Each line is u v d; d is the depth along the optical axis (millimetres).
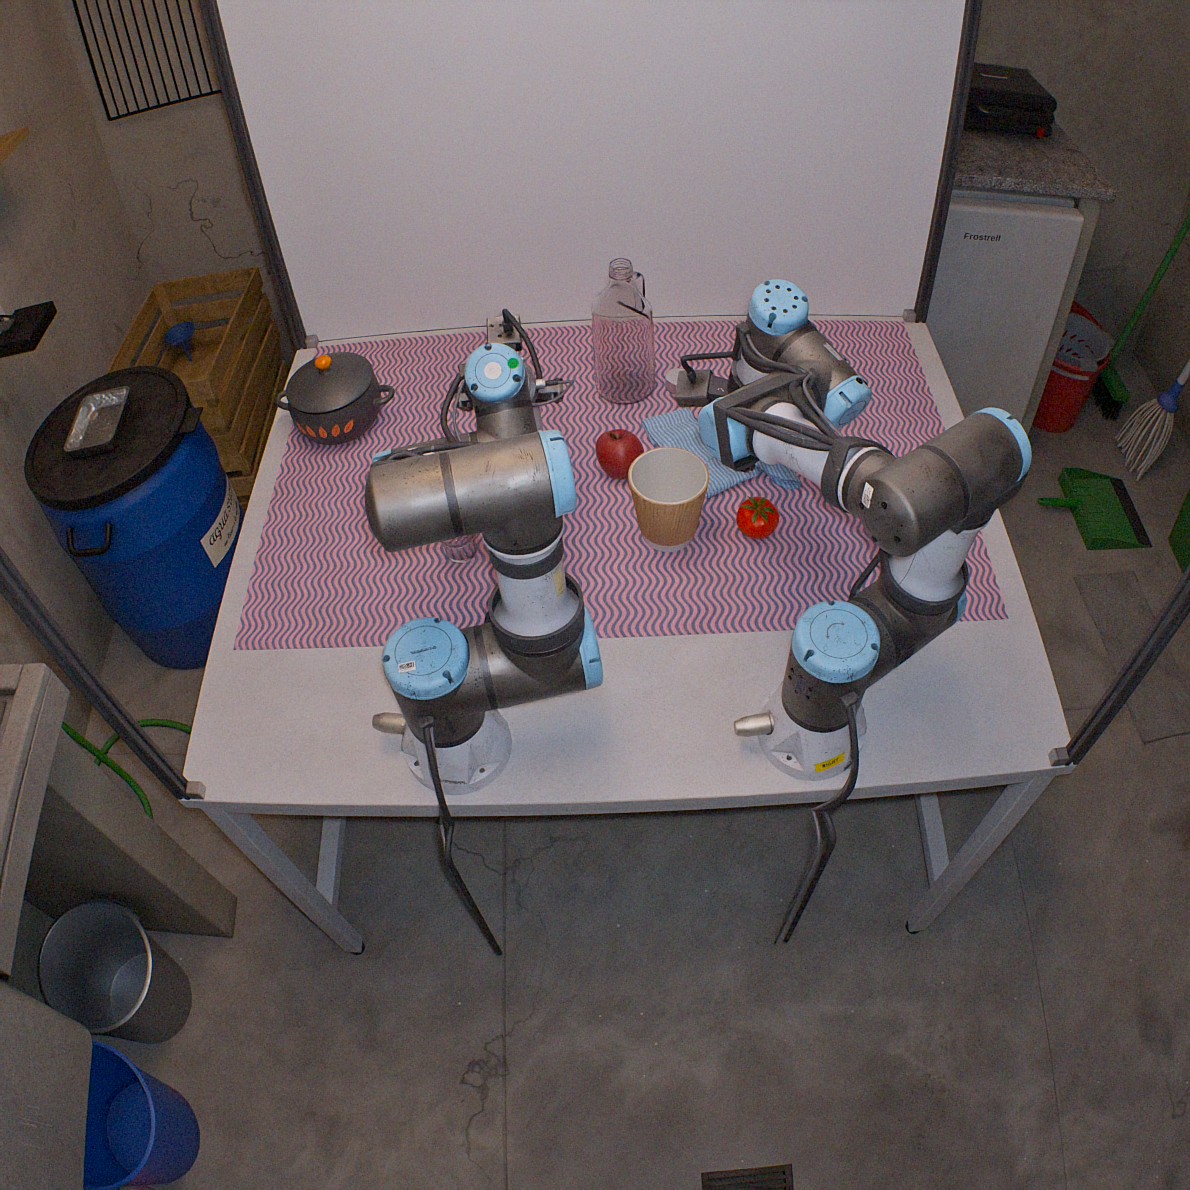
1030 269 1777
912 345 1514
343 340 1581
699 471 1218
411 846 1795
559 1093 1495
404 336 1575
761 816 1807
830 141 1292
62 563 1902
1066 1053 1458
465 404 1166
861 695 966
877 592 972
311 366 1378
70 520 1620
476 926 1693
